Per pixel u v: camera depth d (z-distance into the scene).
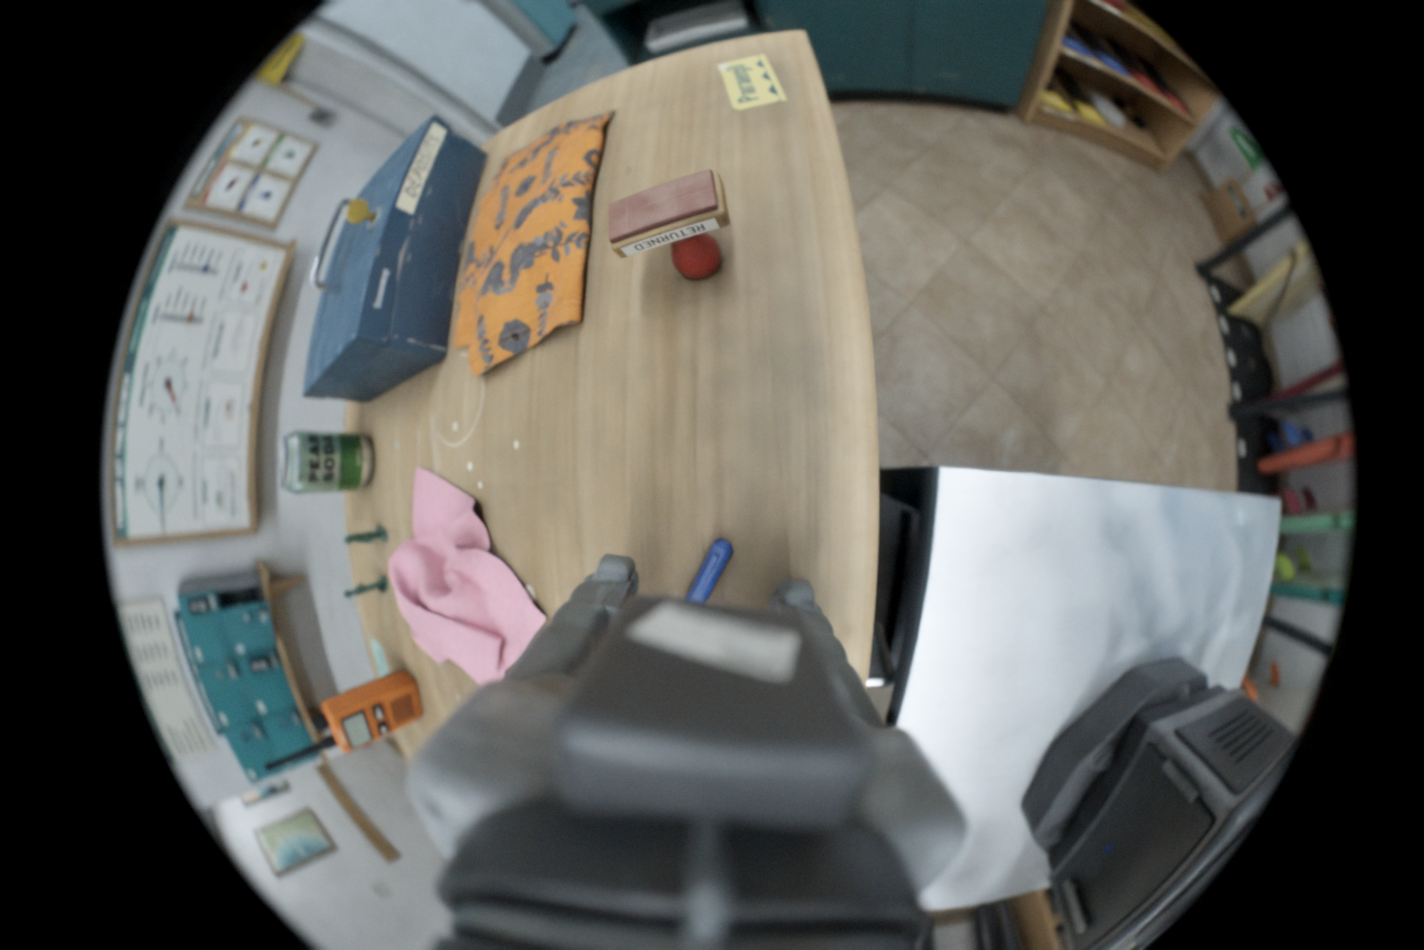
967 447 0.962
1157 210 0.604
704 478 0.202
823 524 0.186
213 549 0.442
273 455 0.761
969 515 0.230
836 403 0.183
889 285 1.004
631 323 0.213
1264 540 0.109
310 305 0.831
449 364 0.262
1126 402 0.786
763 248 0.190
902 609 0.725
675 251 0.173
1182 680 0.127
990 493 0.225
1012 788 0.209
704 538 0.203
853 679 0.100
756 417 0.194
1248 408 0.450
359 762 1.605
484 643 0.229
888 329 1.013
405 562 0.237
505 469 0.242
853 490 0.182
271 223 0.467
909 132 0.934
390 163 0.191
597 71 1.312
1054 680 0.206
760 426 0.194
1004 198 0.863
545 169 0.219
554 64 1.429
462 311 0.254
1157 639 0.172
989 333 0.926
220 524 0.485
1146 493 0.183
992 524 0.225
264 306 0.591
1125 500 0.190
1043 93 0.601
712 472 0.201
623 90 0.217
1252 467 0.511
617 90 0.218
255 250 0.444
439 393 0.266
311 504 0.949
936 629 0.236
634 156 0.212
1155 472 0.752
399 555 0.238
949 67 0.637
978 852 0.211
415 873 0.887
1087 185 0.732
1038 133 0.763
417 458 0.278
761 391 0.193
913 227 0.969
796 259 0.186
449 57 0.718
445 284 0.250
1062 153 0.743
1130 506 0.188
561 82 1.389
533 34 1.106
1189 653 0.153
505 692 0.052
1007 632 0.220
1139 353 0.752
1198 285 0.579
